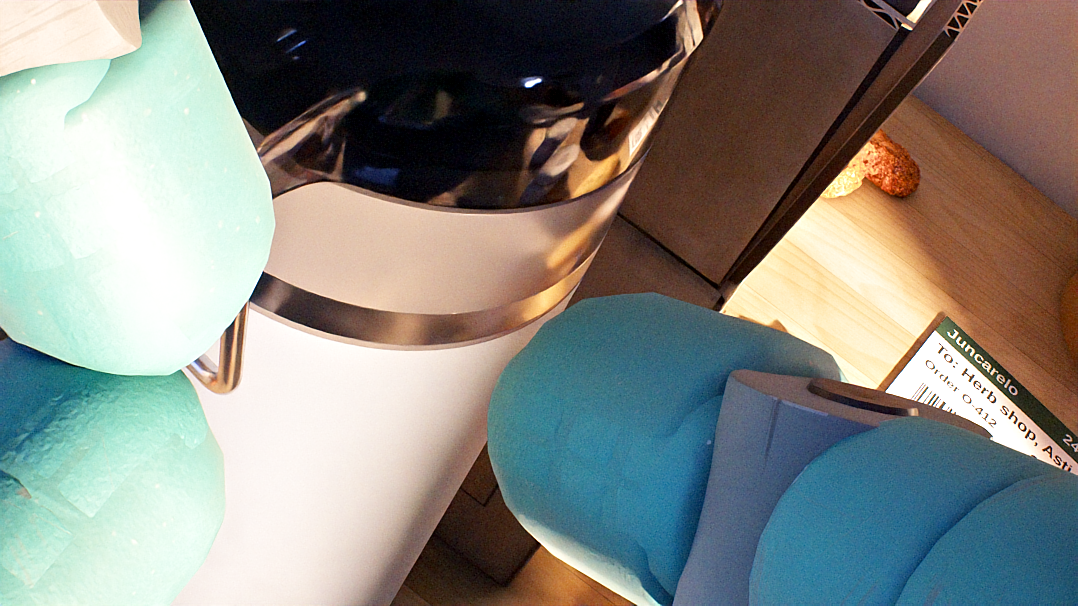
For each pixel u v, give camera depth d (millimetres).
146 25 77
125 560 84
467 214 149
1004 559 56
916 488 65
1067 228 629
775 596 70
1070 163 641
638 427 88
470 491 355
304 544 212
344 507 203
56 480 81
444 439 196
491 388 191
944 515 62
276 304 162
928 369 511
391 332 165
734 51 223
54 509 80
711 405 86
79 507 81
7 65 70
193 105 81
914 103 649
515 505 101
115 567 83
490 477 346
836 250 542
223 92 86
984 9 622
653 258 270
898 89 224
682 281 269
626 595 95
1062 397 536
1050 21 605
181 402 90
